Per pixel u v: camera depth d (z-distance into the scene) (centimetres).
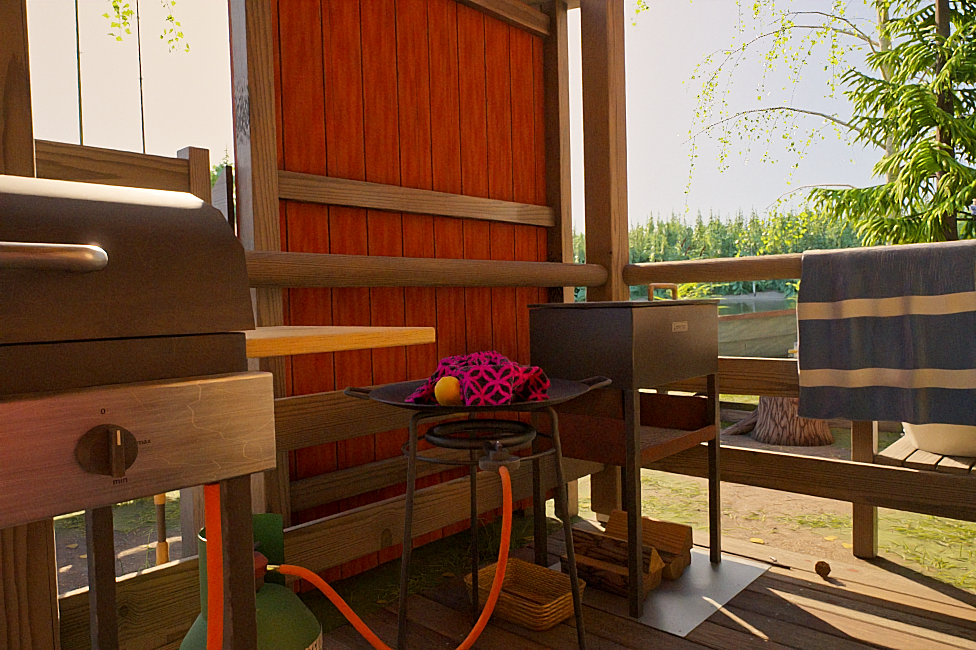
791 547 227.8
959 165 562.4
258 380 69.6
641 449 181.3
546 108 261.2
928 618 176.4
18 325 57.9
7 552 113.9
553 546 234.4
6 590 113.9
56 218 63.5
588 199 255.1
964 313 183.7
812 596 190.4
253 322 73.5
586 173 255.1
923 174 618.5
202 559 111.5
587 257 256.6
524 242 253.9
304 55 185.0
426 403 148.7
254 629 74.5
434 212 214.9
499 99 243.1
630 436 178.0
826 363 208.0
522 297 253.2
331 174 191.5
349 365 196.5
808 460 215.3
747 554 222.5
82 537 257.7
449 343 225.8
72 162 141.9
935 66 701.1
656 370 185.2
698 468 240.6
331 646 169.6
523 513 266.4
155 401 62.2
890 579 200.2
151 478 62.0
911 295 190.5
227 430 67.3
